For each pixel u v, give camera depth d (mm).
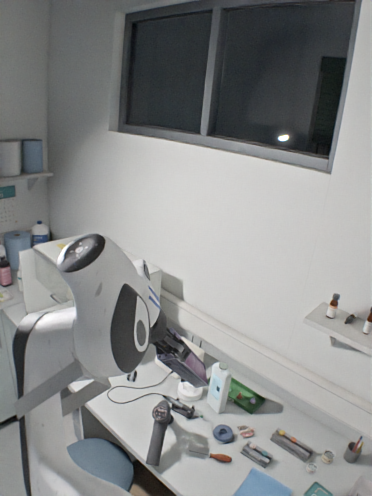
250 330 1454
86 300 409
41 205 2405
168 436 1186
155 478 1827
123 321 408
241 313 1466
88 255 419
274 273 1313
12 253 2151
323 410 1232
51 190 2369
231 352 1487
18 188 2233
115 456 1371
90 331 399
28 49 1940
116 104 1768
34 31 1921
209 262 1523
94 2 1643
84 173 2034
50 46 2013
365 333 1020
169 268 1708
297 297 1267
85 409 1461
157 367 1519
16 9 1790
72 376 391
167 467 1069
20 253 1603
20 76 1971
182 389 1369
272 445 1183
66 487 328
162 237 1691
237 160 1307
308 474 1075
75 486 331
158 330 578
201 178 1446
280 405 1370
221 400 1278
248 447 1140
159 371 1497
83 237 450
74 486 331
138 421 1234
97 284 414
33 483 342
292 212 1205
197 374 821
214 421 1270
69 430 2026
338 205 1087
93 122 1865
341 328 1044
